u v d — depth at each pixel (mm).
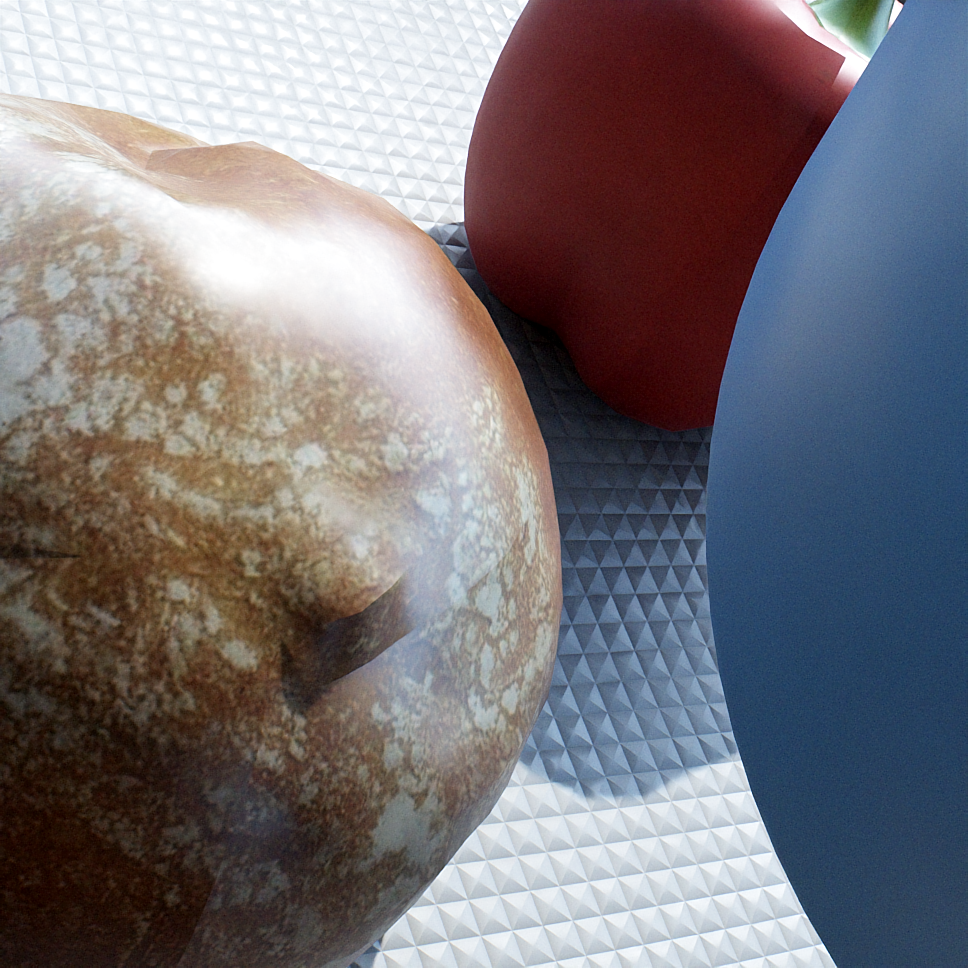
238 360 170
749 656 55
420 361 185
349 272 185
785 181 258
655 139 265
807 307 51
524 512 194
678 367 269
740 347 61
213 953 161
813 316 50
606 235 269
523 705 191
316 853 165
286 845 163
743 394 58
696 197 262
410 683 173
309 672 164
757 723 55
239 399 168
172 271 171
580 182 270
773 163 259
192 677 157
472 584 182
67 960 156
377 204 210
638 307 268
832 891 53
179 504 161
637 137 266
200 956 161
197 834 157
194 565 160
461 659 180
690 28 264
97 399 162
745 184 260
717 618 59
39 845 152
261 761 160
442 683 178
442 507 179
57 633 154
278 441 169
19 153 179
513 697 189
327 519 168
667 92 264
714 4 265
